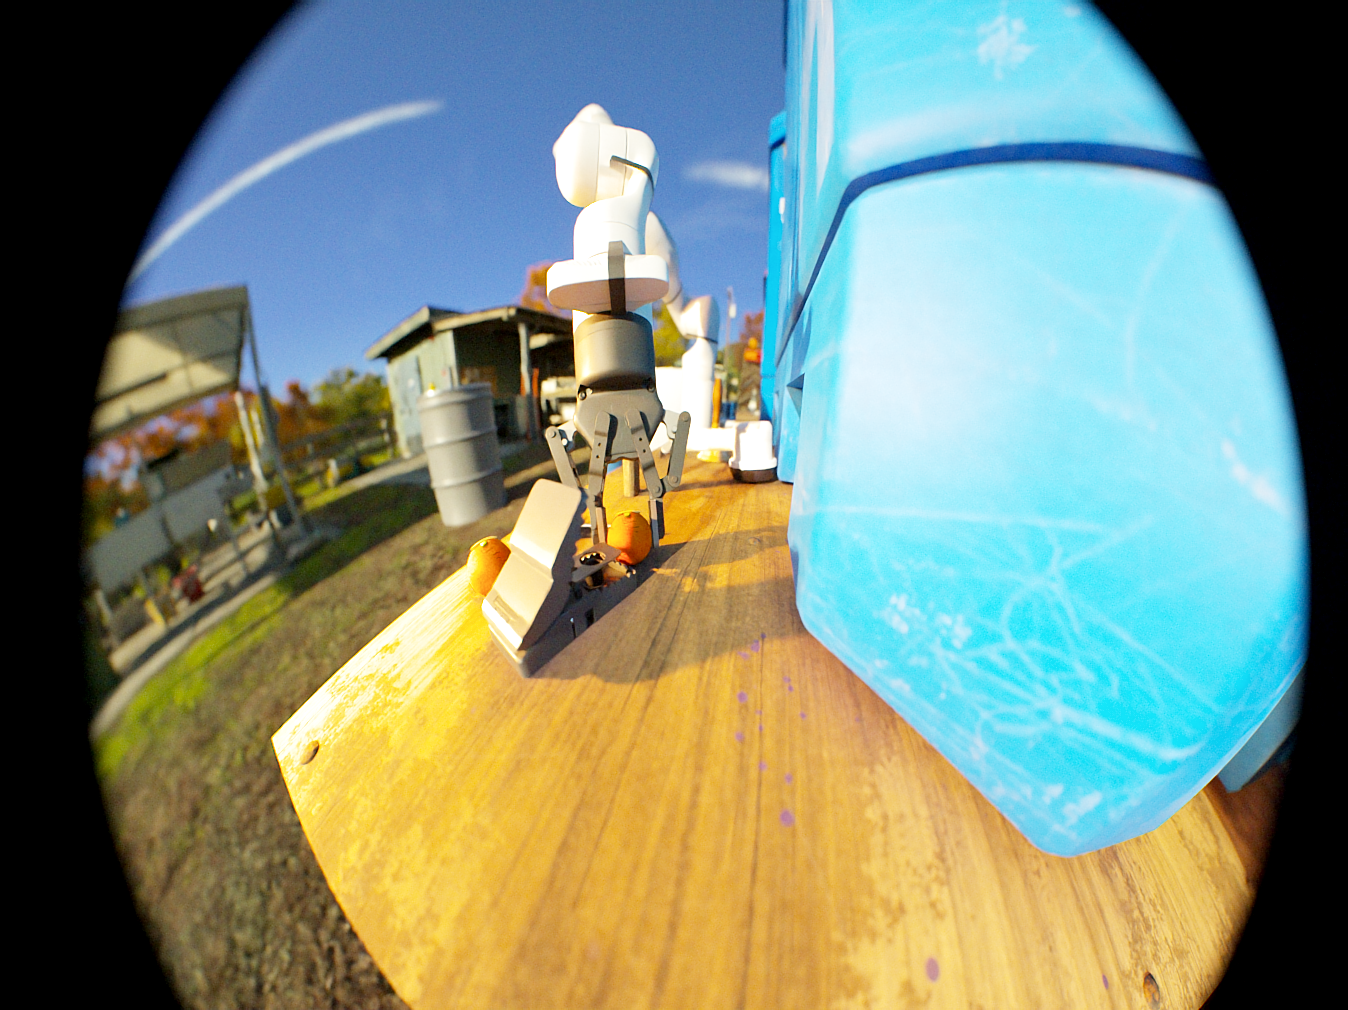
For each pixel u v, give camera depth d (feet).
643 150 0.512
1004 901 0.192
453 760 0.349
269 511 4.139
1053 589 0.189
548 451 13.299
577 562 0.670
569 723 0.438
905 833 0.302
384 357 15.055
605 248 0.562
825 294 0.454
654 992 0.191
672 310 1.959
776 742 0.433
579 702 0.472
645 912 0.252
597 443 0.729
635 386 0.727
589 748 0.409
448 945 0.176
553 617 0.515
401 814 0.264
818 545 0.505
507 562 0.565
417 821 0.266
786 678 0.539
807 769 0.395
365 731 0.335
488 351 16.687
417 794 0.293
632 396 0.739
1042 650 0.205
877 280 0.281
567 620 0.559
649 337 0.686
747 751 0.421
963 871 0.242
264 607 2.761
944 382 0.254
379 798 0.266
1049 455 0.170
